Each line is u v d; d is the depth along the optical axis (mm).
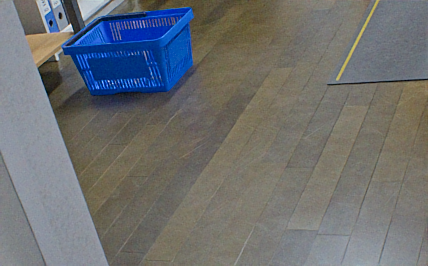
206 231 1965
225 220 1989
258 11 3370
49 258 1293
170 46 2798
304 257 1777
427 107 2260
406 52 2622
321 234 1839
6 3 1167
